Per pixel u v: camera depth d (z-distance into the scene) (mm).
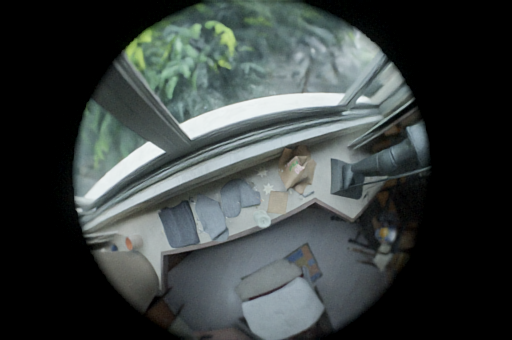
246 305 519
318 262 979
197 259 965
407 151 120
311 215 1142
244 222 415
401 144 141
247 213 424
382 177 491
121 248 310
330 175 477
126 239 283
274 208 428
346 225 1101
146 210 399
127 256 229
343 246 1022
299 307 416
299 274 816
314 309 402
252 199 419
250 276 867
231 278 922
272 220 419
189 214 403
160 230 381
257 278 815
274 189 452
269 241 1061
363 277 822
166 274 337
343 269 919
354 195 417
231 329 502
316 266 960
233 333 446
